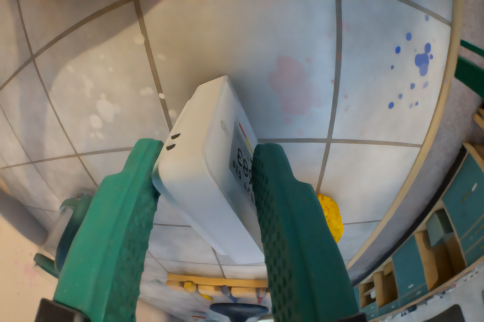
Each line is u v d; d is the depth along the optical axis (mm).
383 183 142
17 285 222
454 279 745
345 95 100
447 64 58
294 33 82
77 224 126
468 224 736
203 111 75
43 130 140
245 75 102
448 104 703
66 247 112
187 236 231
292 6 71
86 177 179
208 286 318
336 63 88
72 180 186
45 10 64
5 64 85
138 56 97
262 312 491
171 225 218
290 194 60
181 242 244
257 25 82
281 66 96
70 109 124
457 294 851
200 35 88
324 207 146
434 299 1217
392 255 1982
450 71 60
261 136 129
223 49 93
